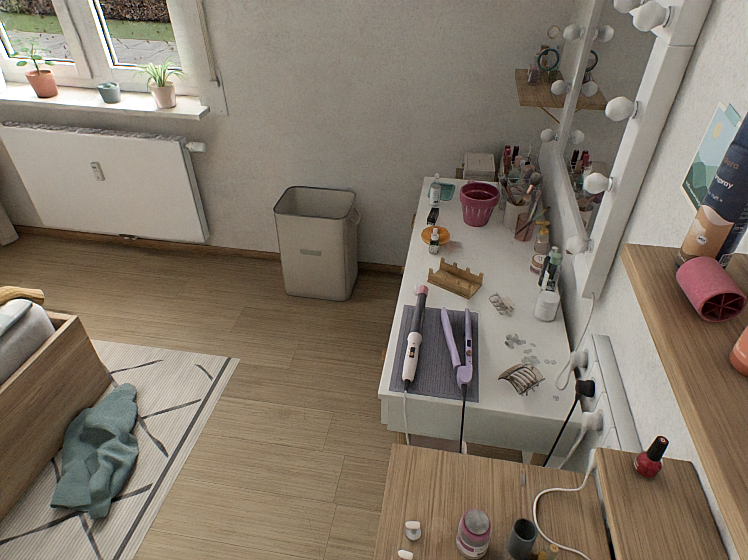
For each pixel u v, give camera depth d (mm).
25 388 1749
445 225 1836
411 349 1268
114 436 1916
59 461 1900
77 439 1931
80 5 2360
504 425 1207
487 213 1783
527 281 1569
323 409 2097
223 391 2171
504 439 1239
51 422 1886
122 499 1782
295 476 1856
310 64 2234
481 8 1990
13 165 2865
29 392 1768
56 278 2803
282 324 2513
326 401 2131
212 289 2734
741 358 472
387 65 2180
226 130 2501
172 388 2177
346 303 2647
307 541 1672
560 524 963
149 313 2574
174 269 2878
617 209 1054
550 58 2057
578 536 946
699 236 574
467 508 985
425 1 2008
